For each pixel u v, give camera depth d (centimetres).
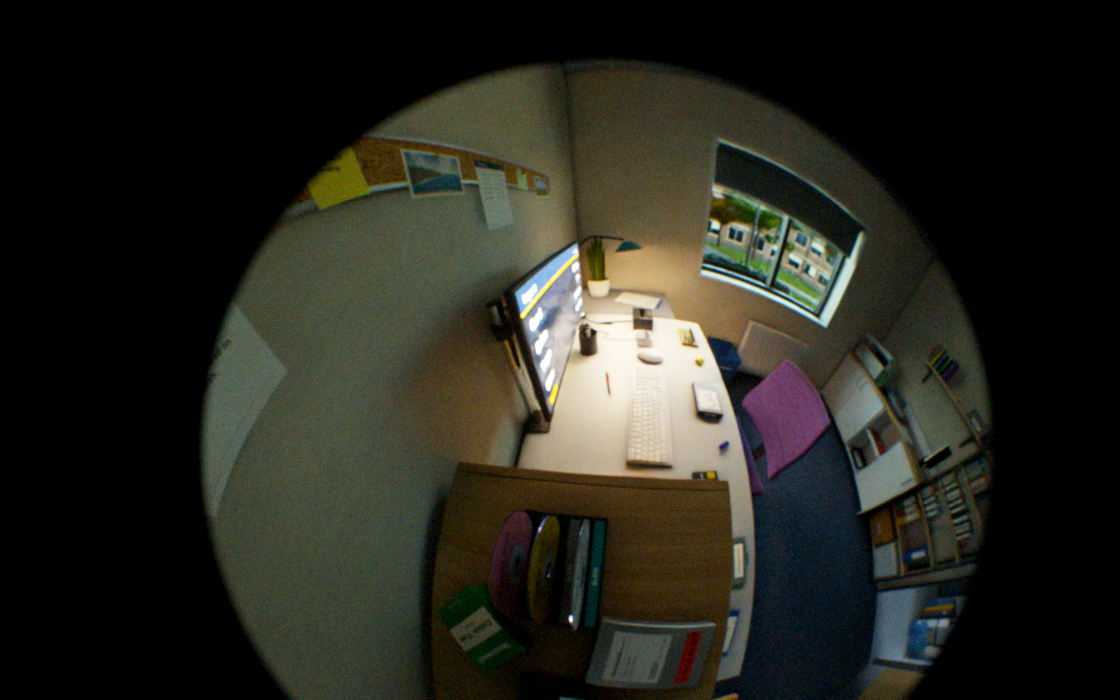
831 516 111.8
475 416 45.2
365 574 13.7
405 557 22.6
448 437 36.2
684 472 64.2
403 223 8.7
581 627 19.4
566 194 58.2
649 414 72.3
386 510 20.4
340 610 7.2
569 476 32.2
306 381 6.4
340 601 7.8
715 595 22.8
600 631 19.7
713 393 75.7
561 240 74.9
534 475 32.5
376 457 19.0
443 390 33.0
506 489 31.5
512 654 17.1
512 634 19.2
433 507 31.7
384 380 18.8
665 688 16.0
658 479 31.5
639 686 15.2
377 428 18.9
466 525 28.8
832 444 146.4
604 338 97.1
